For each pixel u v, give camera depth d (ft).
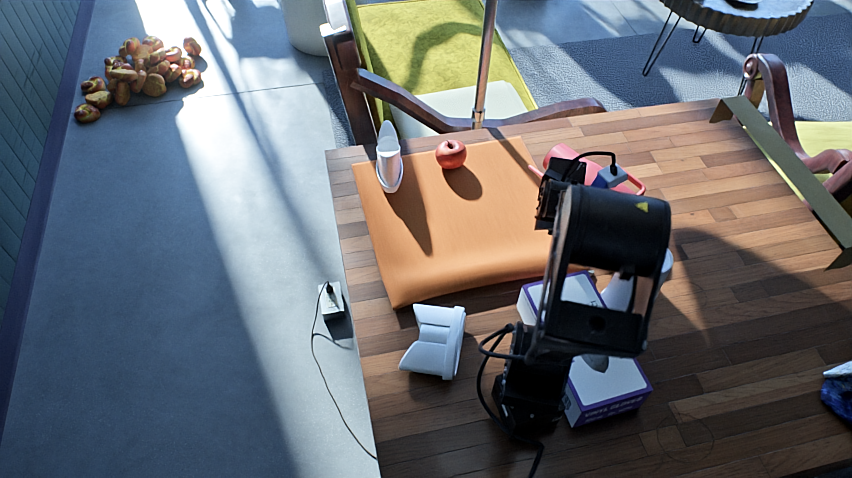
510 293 3.640
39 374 5.852
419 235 3.891
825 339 3.501
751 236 3.976
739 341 3.477
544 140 4.500
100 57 9.049
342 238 3.865
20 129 6.812
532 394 2.973
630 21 10.082
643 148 4.479
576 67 9.161
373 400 3.192
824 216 2.911
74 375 5.858
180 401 5.728
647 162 4.386
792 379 3.335
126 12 9.825
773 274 3.786
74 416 5.603
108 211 7.169
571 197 1.615
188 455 5.414
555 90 8.794
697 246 3.909
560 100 8.654
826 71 9.311
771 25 7.437
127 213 7.158
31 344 6.050
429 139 4.470
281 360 6.027
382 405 3.176
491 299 3.609
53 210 7.154
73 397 5.718
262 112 8.362
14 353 5.938
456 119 5.079
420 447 3.043
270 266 6.739
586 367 3.096
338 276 6.682
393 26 7.232
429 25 7.240
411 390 3.233
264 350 6.091
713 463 3.032
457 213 4.017
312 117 8.326
